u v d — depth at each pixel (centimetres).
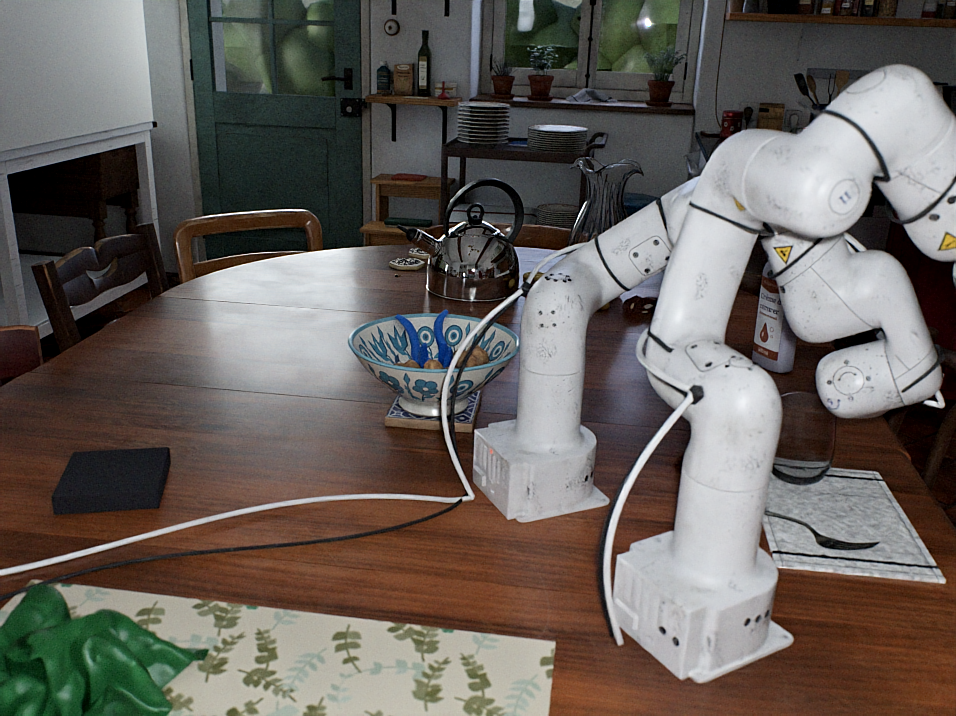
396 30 423.0
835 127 73.6
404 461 122.9
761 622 85.5
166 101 456.4
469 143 399.6
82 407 136.1
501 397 144.9
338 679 82.0
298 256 225.1
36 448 123.0
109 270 188.5
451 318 145.4
